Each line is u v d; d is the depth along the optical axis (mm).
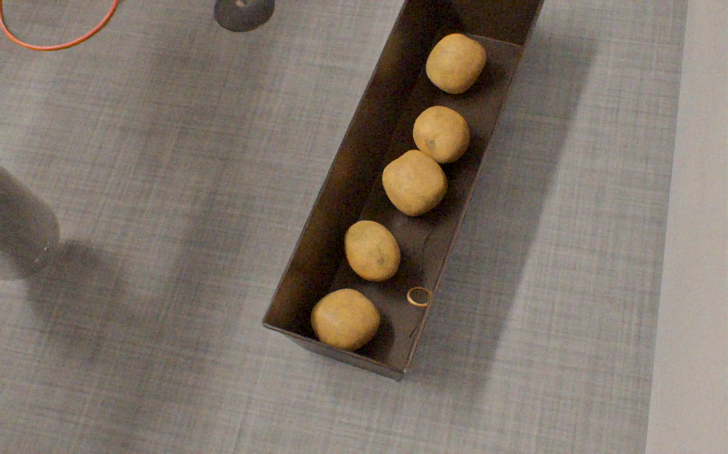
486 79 793
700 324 522
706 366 488
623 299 693
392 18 832
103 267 747
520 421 660
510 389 671
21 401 703
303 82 810
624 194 732
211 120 801
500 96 783
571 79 785
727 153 525
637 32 800
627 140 754
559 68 791
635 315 687
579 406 661
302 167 771
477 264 717
